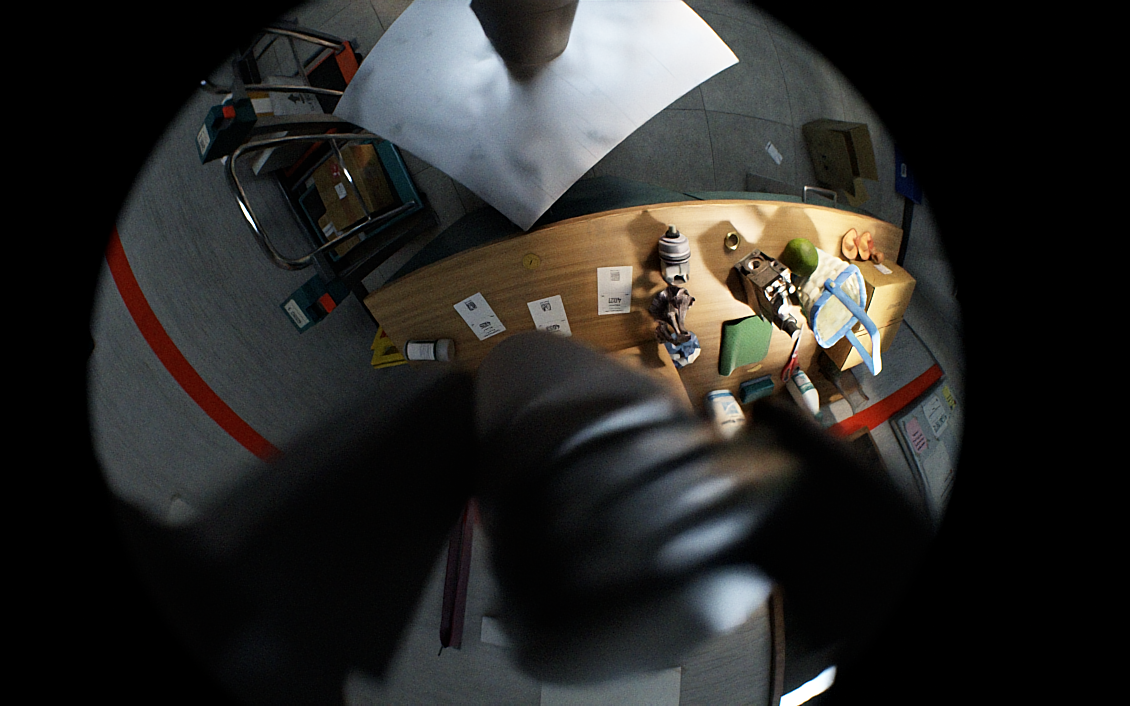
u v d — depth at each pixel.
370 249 1.145
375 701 0.256
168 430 0.260
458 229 0.682
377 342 0.959
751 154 0.621
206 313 0.431
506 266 0.390
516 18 0.065
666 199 0.358
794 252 0.252
